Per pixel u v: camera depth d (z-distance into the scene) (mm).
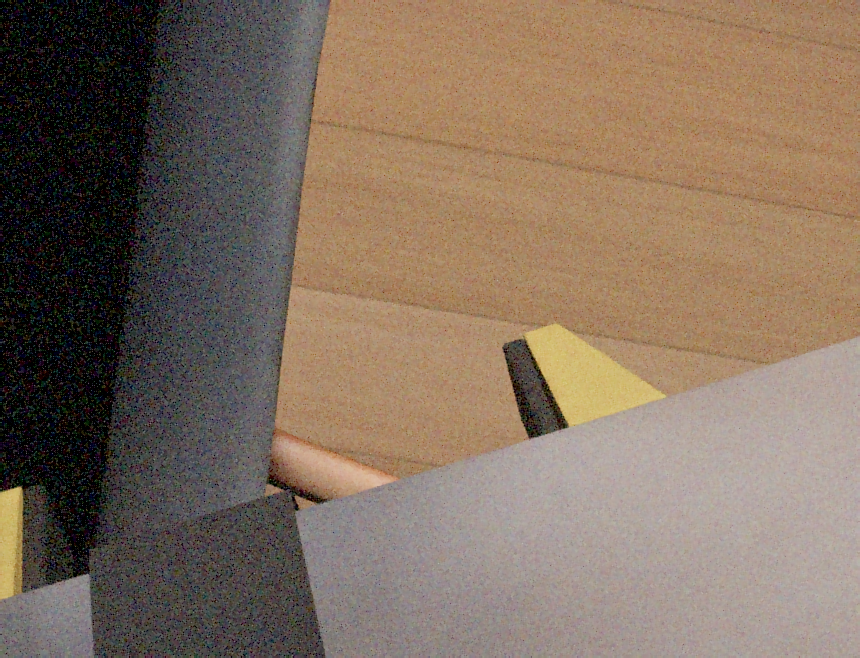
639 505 94
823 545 88
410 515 98
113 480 150
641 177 458
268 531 98
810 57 450
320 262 462
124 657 92
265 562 96
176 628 93
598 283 467
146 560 99
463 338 470
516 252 463
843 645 82
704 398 101
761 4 445
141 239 143
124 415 147
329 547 97
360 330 468
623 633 86
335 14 441
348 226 459
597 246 464
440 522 97
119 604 96
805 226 465
